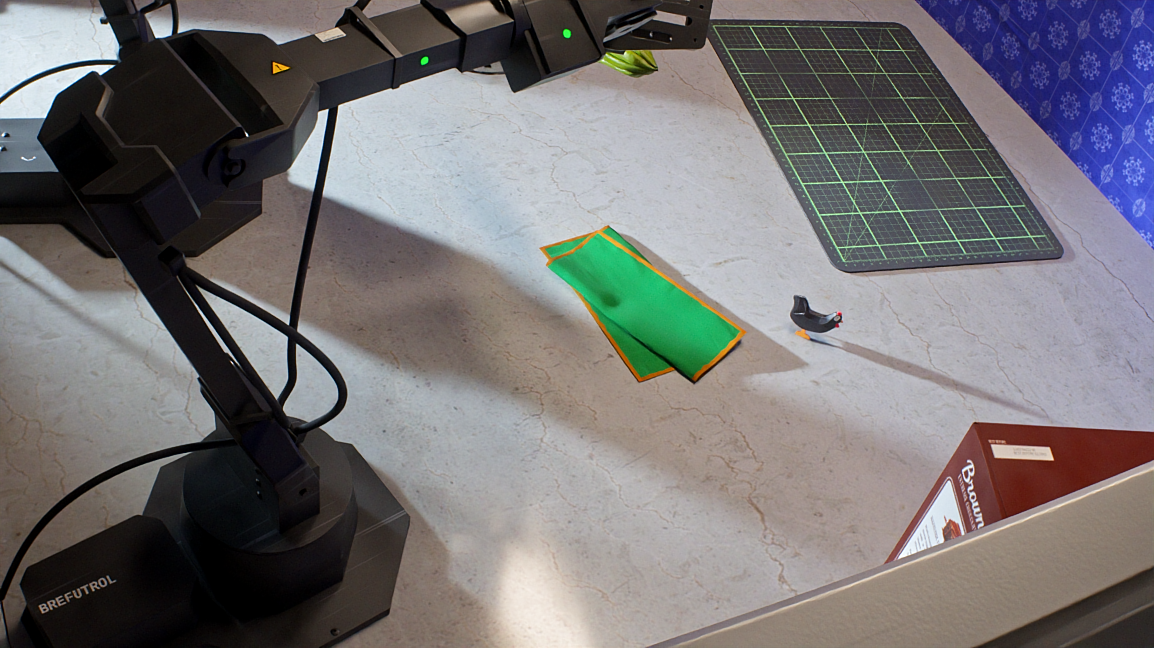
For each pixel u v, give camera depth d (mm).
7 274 1094
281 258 1158
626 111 1389
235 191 1198
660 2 773
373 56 661
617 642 936
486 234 1220
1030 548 139
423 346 1110
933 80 1532
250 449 794
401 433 1041
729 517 1031
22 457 965
